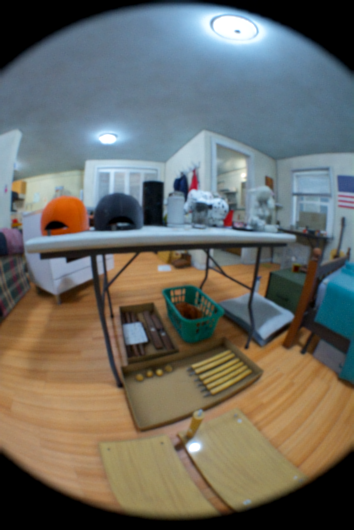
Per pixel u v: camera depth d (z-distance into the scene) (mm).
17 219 3126
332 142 1112
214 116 1545
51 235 396
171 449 304
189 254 2846
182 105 1353
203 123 1767
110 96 1043
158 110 1465
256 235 625
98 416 426
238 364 750
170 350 825
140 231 469
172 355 804
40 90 484
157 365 781
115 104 1221
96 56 374
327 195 1718
